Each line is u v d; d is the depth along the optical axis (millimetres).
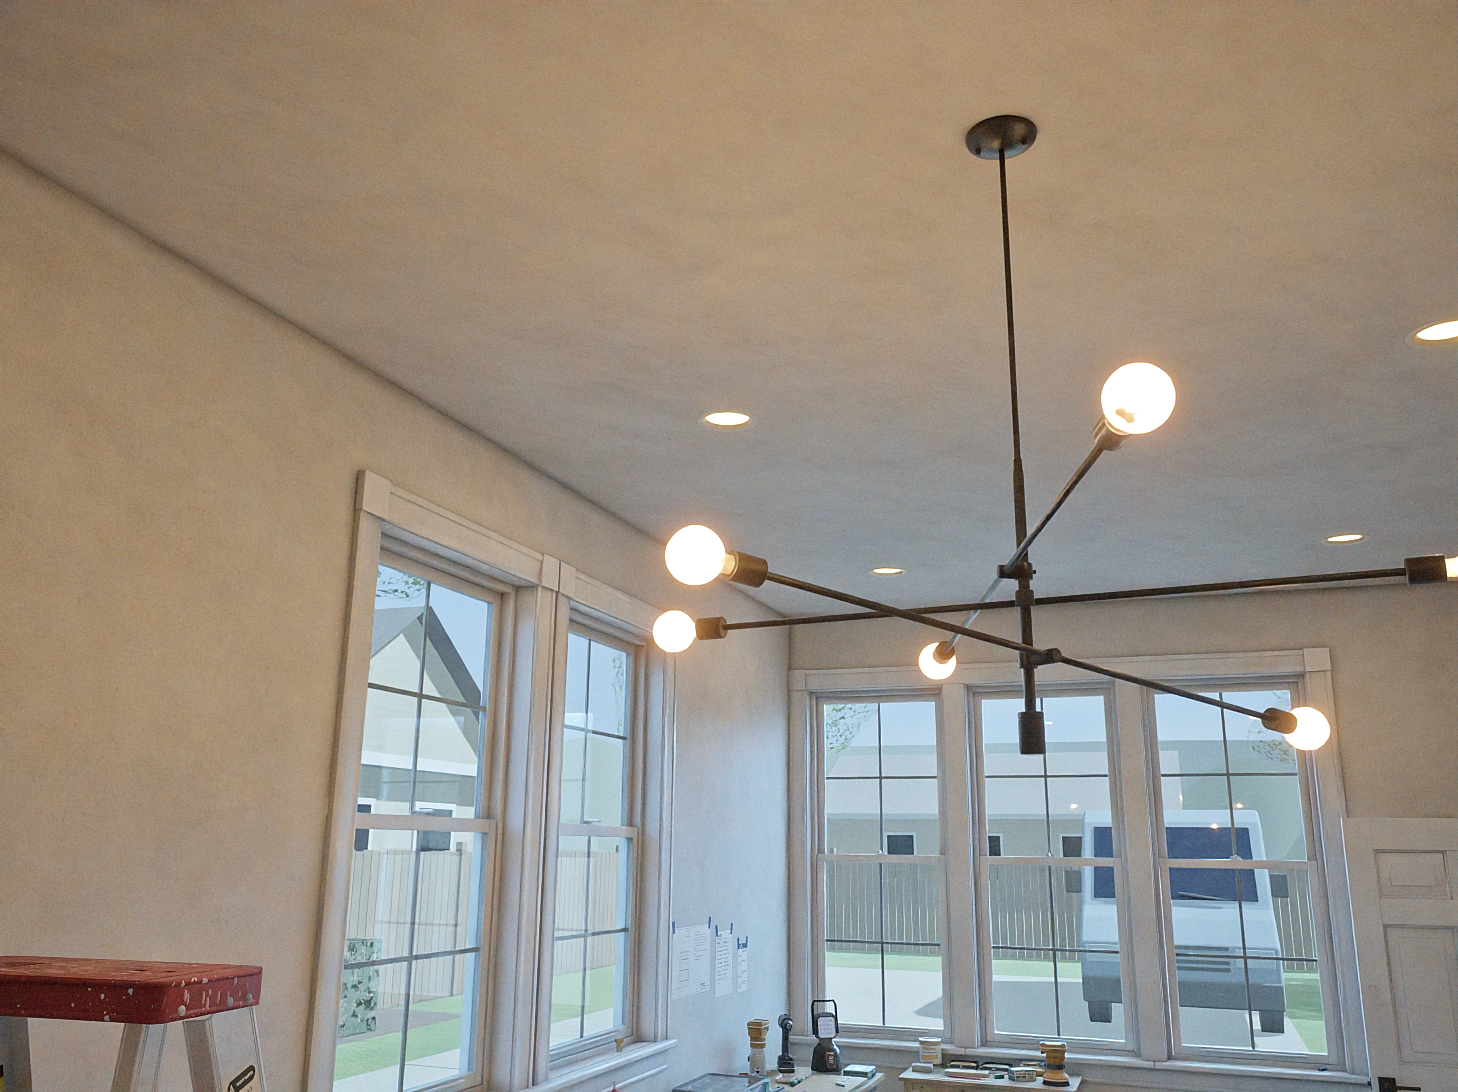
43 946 2218
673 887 4947
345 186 2369
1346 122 2120
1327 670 5681
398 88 2060
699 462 4030
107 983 1170
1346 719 5625
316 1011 2863
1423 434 3673
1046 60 1965
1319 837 5615
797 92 2057
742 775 5829
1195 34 1898
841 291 2786
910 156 2241
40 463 2291
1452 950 5138
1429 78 1998
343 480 3141
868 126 2150
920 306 2857
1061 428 3663
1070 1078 5553
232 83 2053
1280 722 2139
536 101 2091
